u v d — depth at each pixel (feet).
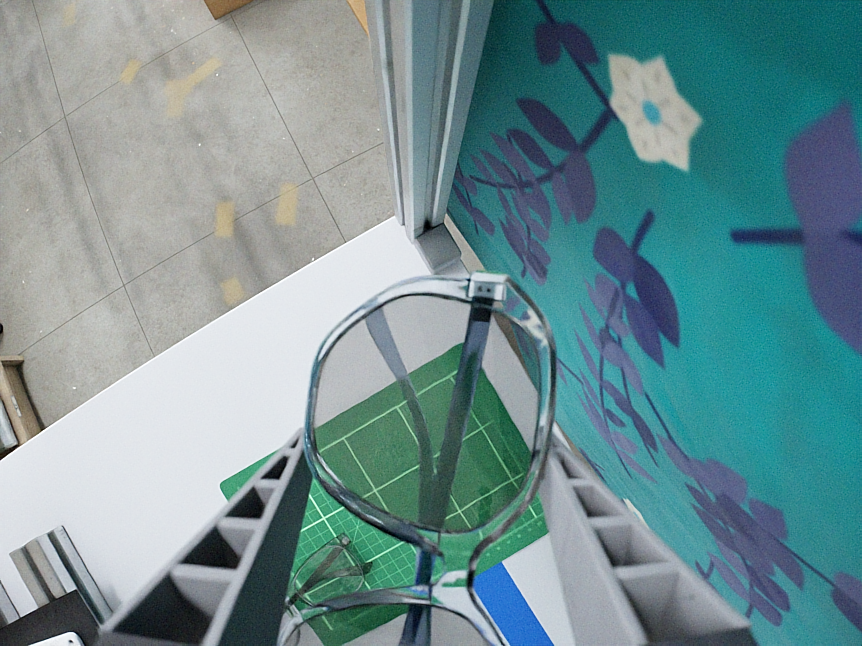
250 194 4.244
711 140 0.340
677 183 0.408
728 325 0.420
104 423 1.296
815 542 0.410
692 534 0.817
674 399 0.581
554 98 0.514
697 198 0.391
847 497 0.333
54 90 4.240
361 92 4.344
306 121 4.307
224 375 1.321
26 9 4.289
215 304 4.169
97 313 4.119
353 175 4.289
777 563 0.529
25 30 4.273
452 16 0.461
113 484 1.285
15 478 1.270
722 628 0.213
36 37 4.271
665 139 0.391
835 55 0.209
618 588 0.238
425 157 0.762
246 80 4.314
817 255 0.288
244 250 4.209
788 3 0.217
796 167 0.275
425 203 1.037
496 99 0.644
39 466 1.277
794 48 0.230
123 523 1.279
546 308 0.972
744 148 0.312
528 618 1.306
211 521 0.291
